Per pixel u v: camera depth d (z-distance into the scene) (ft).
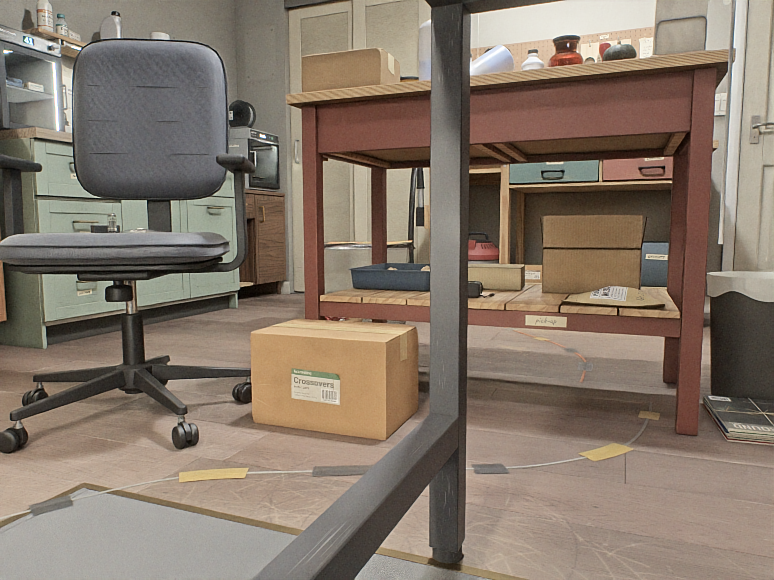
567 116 4.626
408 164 6.869
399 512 2.004
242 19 14.062
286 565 1.505
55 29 9.754
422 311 5.233
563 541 2.978
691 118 4.277
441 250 2.640
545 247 5.792
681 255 5.834
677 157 5.764
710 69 4.195
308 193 5.519
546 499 3.437
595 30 11.170
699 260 4.339
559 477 3.739
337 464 3.958
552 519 3.202
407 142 5.144
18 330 7.955
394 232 13.206
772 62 10.199
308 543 1.609
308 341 4.552
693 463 3.954
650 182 9.281
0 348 7.849
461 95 2.540
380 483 1.986
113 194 5.547
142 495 3.501
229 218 11.307
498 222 12.217
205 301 11.062
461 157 2.568
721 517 3.217
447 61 2.547
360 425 4.459
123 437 4.484
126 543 2.974
